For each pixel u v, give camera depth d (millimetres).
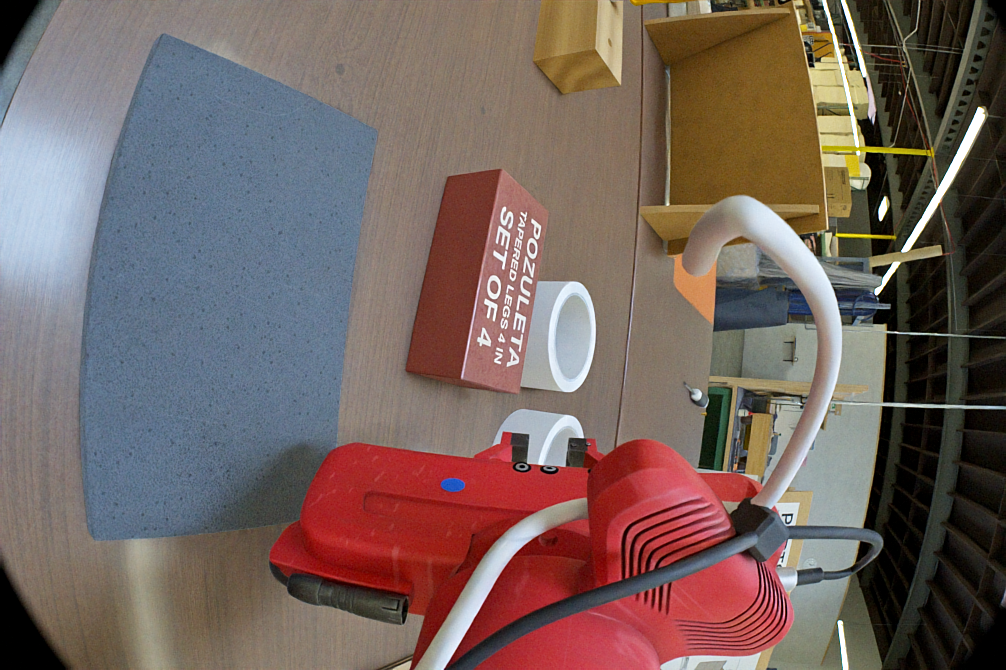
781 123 708
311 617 274
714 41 828
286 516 252
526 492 202
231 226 222
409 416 359
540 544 163
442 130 375
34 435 139
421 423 370
